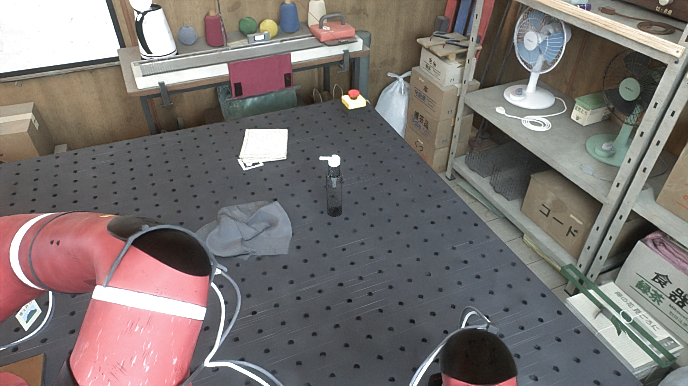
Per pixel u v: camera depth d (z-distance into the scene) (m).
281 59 2.026
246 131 1.623
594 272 1.827
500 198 2.282
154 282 0.429
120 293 0.423
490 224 2.316
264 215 1.256
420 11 2.760
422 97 2.487
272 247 1.207
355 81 2.316
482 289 1.107
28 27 2.013
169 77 1.903
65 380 0.407
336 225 1.274
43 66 2.117
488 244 1.221
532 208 2.127
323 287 1.109
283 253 1.190
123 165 1.484
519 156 2.557
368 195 1.374
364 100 1.707
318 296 1.089
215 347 0.502
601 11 1.631
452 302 1.077
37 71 2.118
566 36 1.957
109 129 2.403
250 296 1.100
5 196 1.365
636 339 1.504
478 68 2.845
